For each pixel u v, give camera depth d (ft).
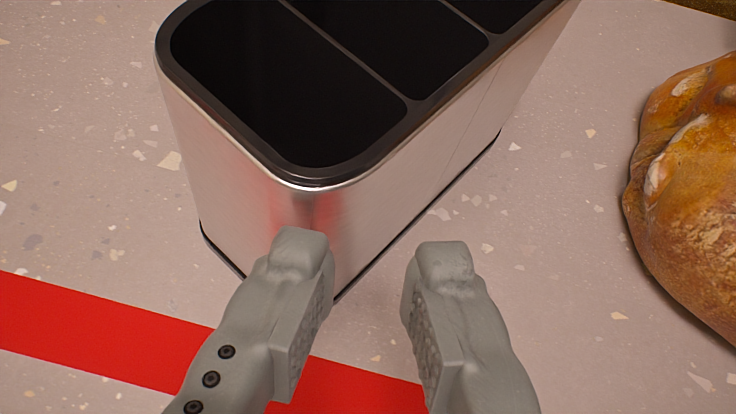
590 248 0.958
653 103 1.060
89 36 1.018
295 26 0.560
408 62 0.690
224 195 0.601
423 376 0.459
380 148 0.478
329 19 0.737
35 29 1.007
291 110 0.689
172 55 0.515
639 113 1.140
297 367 0.438
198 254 0.843
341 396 0.772
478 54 0.597
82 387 0.728
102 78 0.976
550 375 0.834
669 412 0.834
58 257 0.808
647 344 0.884
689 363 0.879
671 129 0.995
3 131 0.895
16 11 1.020
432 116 0.521
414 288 0.485
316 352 0.798
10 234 0.814
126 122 0.939
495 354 0.419
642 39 1.259
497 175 1.005
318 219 0.512
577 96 1.136
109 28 1.035
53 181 0.865
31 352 0.738
